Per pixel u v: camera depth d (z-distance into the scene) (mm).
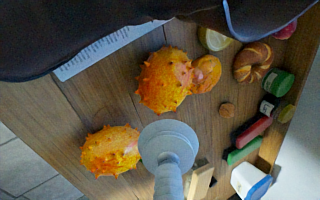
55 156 332
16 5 160
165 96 272
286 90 537
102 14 168
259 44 408
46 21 171
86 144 299
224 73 439
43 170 1445
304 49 467
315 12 408
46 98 273
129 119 371
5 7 158
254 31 135
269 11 150
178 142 124
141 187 522
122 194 494
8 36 166
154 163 129
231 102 519
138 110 370
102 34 185
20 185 1413
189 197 632
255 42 413
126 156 296
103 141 292
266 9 152
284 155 741
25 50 178
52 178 1532
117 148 292
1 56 172
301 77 508
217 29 124
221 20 113
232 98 511
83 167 378
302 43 464
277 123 666
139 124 392
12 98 250
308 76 511
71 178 377
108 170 291
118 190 476
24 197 1496
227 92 485
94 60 272
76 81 281
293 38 477
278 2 151
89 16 170
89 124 332
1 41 166
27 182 1430
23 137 286
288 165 748
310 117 564
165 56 266
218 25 119
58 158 337
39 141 302
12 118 264
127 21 163
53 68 231
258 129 605
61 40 184
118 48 281
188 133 135
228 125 578
